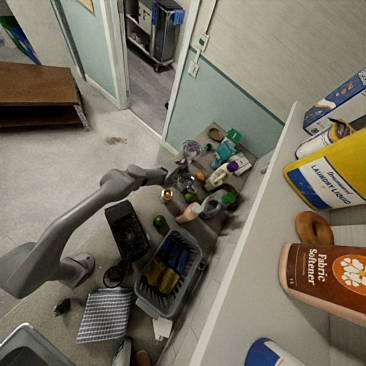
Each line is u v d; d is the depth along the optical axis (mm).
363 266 178
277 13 676
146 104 2331
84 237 1325
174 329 592
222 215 906
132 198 763
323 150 321
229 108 1128
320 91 768
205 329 209
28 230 1216
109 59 1545
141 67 2703
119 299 527
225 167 773
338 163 293
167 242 663
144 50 2622
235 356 195
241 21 764
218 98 1125
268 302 241
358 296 167
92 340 460
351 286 176
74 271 458
